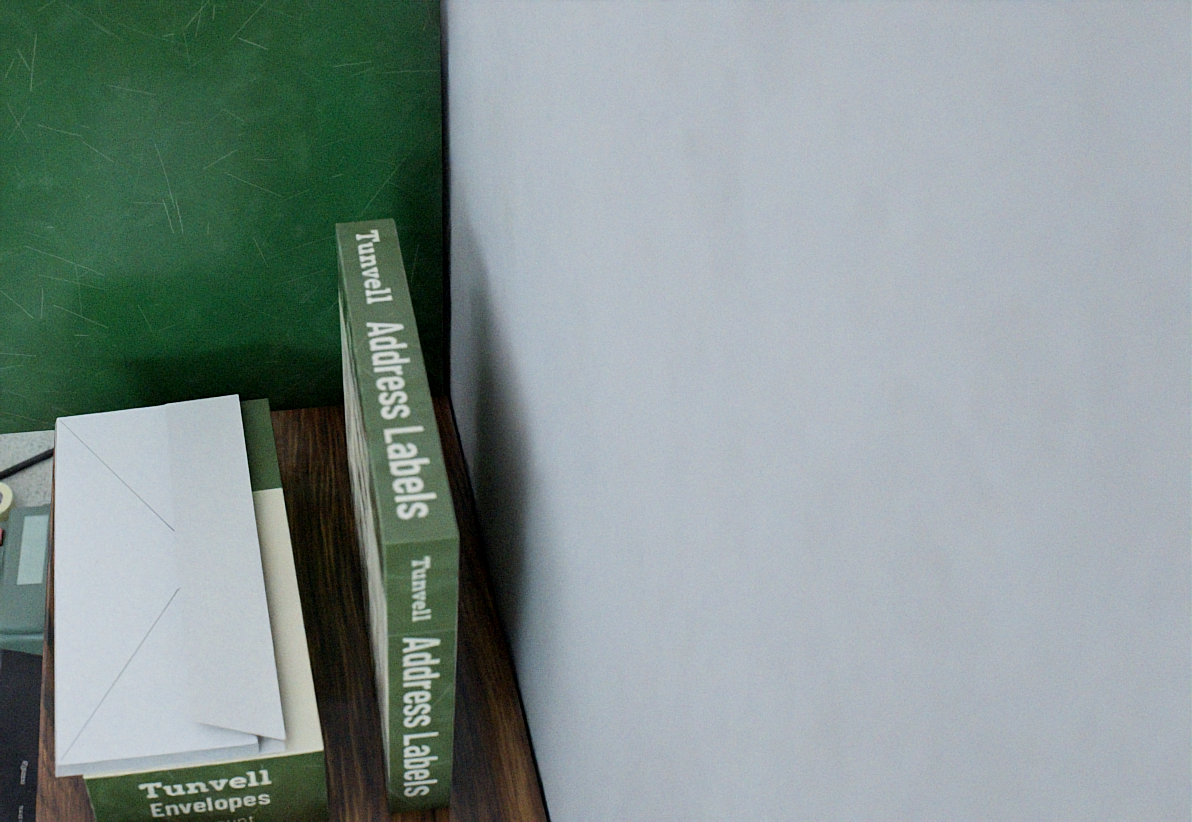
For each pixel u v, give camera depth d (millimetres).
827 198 290
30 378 903
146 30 769
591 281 513
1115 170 181
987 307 224
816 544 312
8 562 1412
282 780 662
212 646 689
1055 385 203
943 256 239
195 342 892
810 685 319
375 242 735
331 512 855
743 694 371
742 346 354
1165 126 167
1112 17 177
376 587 649
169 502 777
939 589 248
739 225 348
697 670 414
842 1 270
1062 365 200
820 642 312
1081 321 194
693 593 414
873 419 275
